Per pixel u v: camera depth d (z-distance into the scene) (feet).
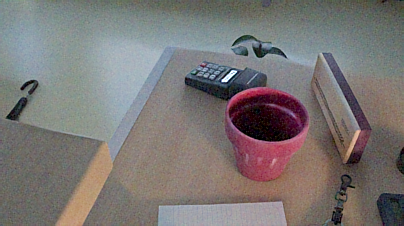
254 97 2.222
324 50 7.869
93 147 0.838
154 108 2.693
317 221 1.973
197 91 2.837
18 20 9.144
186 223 1.959
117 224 1.970
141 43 8.070
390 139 2.436
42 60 7.646
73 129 6.057
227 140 2.451
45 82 7.049
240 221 1.966
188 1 9.661
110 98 6.659
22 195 0.731
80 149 0.833
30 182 0.758
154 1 9.690
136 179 2.208
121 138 2.466
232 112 2.175
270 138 2.342
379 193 2.098
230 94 2.674
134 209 2.047
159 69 3.057
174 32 8.416
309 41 8.143
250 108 2.241
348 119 2.194
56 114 6.339
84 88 6.888
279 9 9.331
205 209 2.027
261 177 2.142
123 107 6.472
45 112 6.380
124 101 6.594
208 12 9.166
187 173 2.244
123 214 2.020
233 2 9.612
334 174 2.221
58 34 8.476
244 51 4.325
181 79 2.952
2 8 9.792
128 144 2.425
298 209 2.038
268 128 2.316
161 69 3.057
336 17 9.076
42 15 9.290
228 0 9.705
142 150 2.386
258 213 2.002
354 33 8.475
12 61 7.654
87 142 0.850
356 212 2.005
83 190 0.771
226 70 2.846
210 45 7.982
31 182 0.758
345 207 2.035
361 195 2.093
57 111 6.399
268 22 8.786
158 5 9.499
